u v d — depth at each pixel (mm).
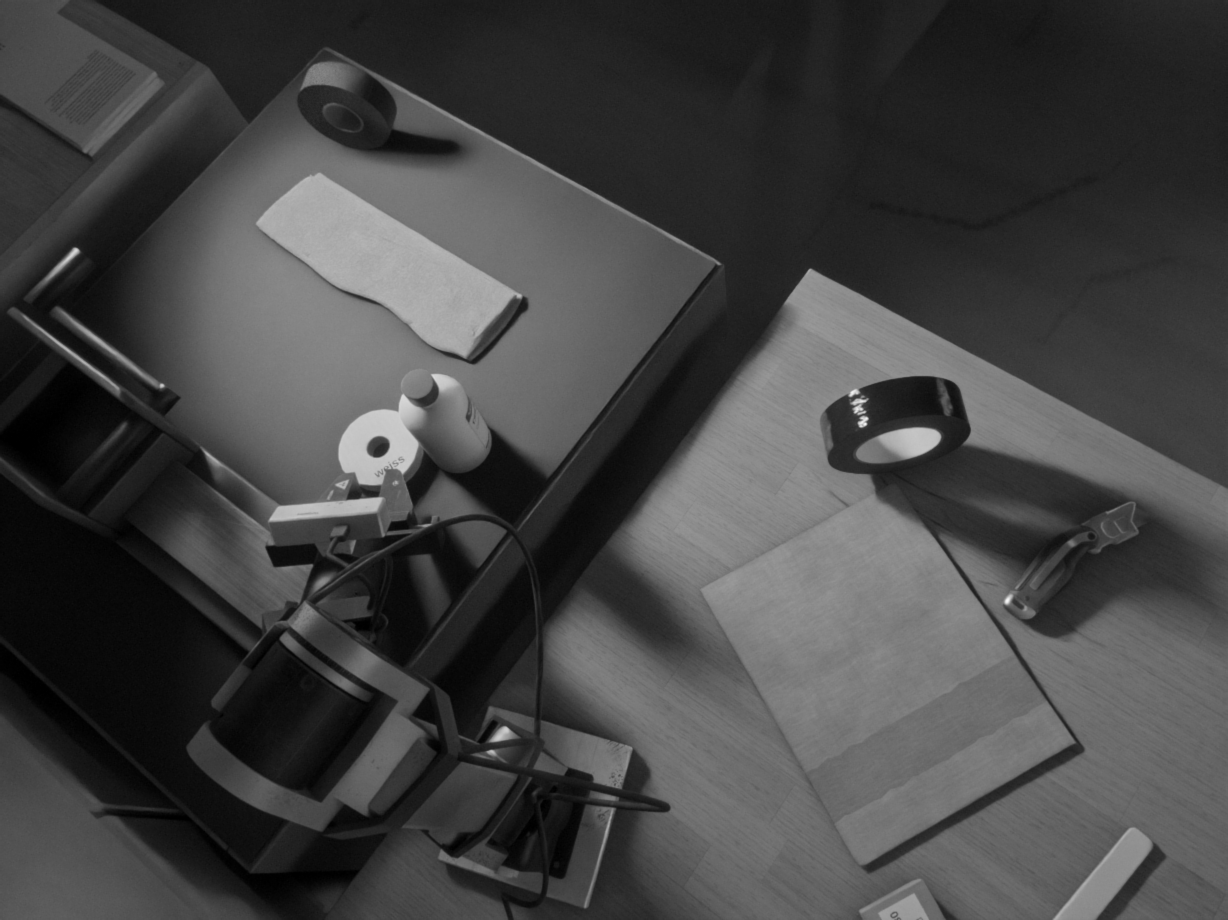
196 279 1078
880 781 858
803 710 886
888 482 960
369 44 2397
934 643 893
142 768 891
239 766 478
